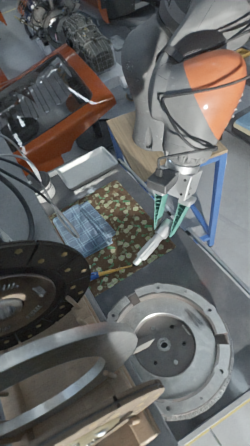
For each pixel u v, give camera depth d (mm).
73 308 385
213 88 437
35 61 3945
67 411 330
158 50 863
